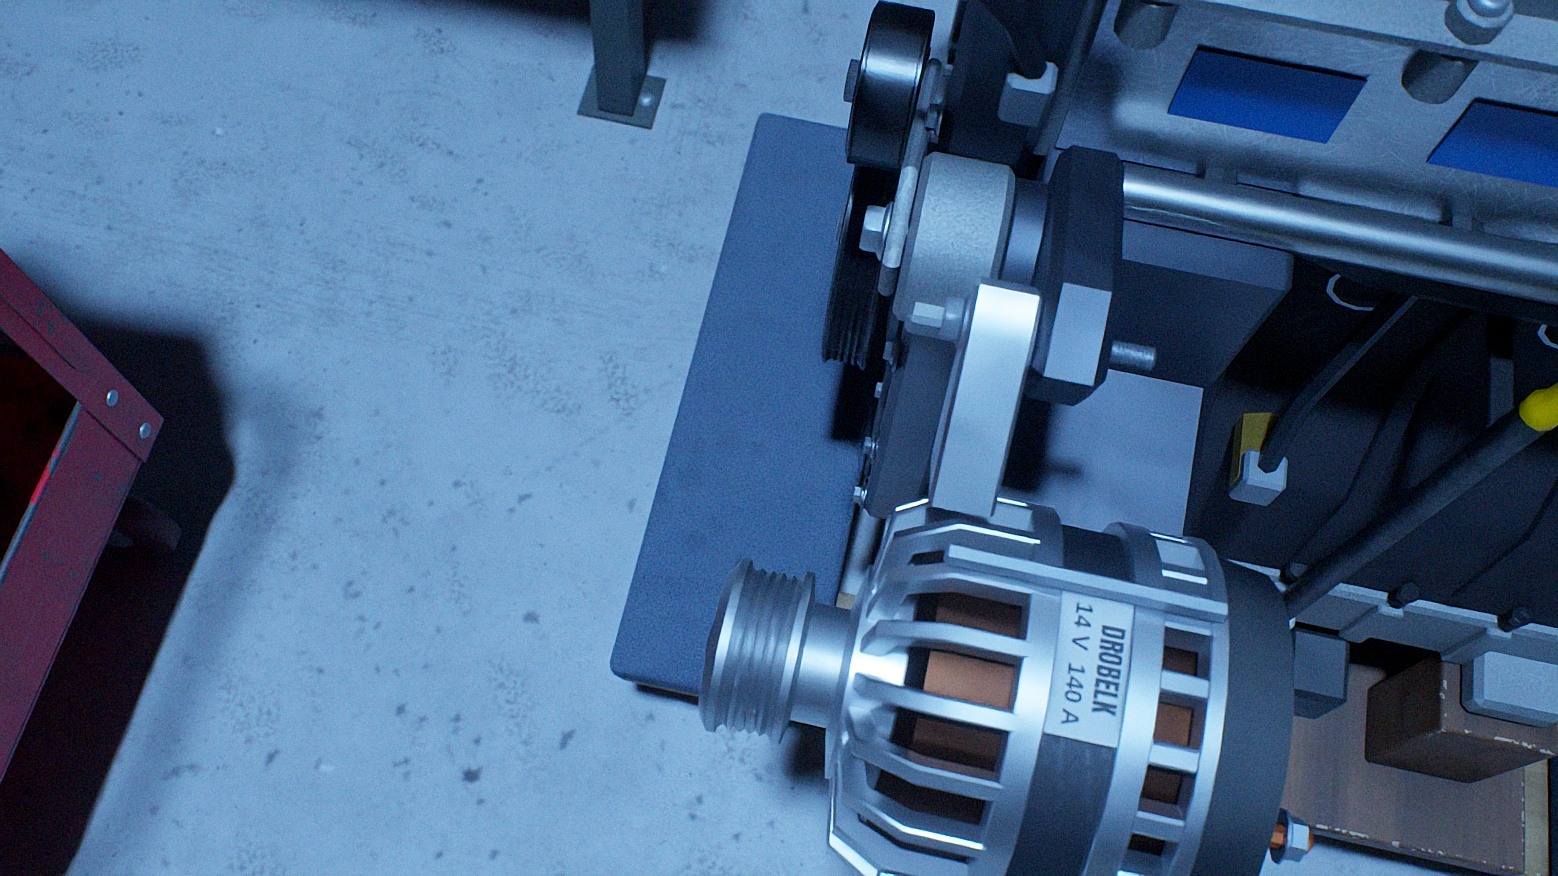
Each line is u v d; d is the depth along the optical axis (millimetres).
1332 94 450
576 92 1234
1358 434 654
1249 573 451
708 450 945
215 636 1026
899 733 423
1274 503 692
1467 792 872
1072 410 572
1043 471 566
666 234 1176
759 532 922
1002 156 510
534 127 1217
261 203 1179
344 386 1111
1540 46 407
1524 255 480
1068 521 560
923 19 560
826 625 462
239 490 1073
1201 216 488
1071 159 461
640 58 1200
